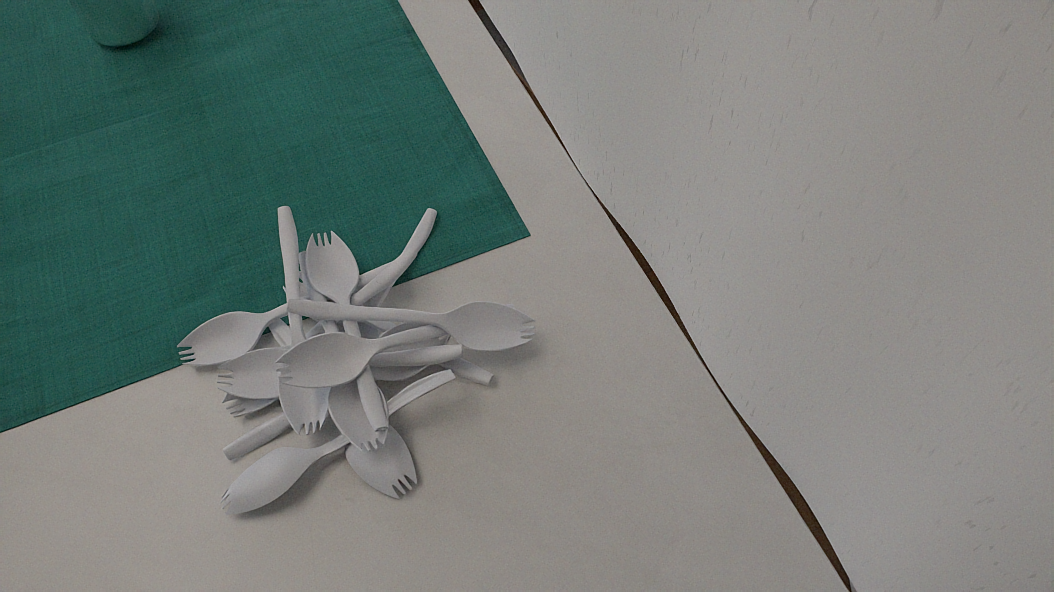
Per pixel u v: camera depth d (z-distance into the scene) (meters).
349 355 0.505
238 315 0.548
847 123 0.310
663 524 0.474
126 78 0.699
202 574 0.464
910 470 0.361
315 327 0.529
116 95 0.688
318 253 0.560
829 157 0.328
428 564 0.464
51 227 0.609
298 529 0.478
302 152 0.645
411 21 0.733
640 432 0.506
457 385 0.528
